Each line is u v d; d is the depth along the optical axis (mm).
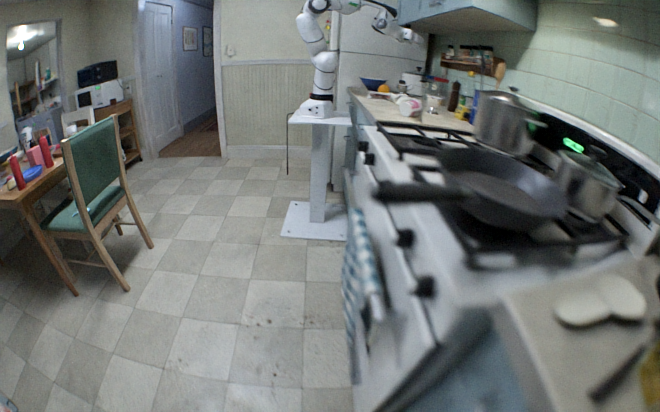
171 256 1493
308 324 1177
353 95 1421
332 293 1349
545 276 293
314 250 1636
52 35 2086
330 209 2020
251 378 915
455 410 310
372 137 781
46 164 869
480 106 677
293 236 1723
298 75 2406
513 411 189
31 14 856
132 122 2492
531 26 639
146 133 2636
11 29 937
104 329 961
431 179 547
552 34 566
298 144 2812
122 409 649
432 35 1602
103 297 1129
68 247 1408
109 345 895
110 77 2036
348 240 726
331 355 1038
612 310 174
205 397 806
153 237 1630
